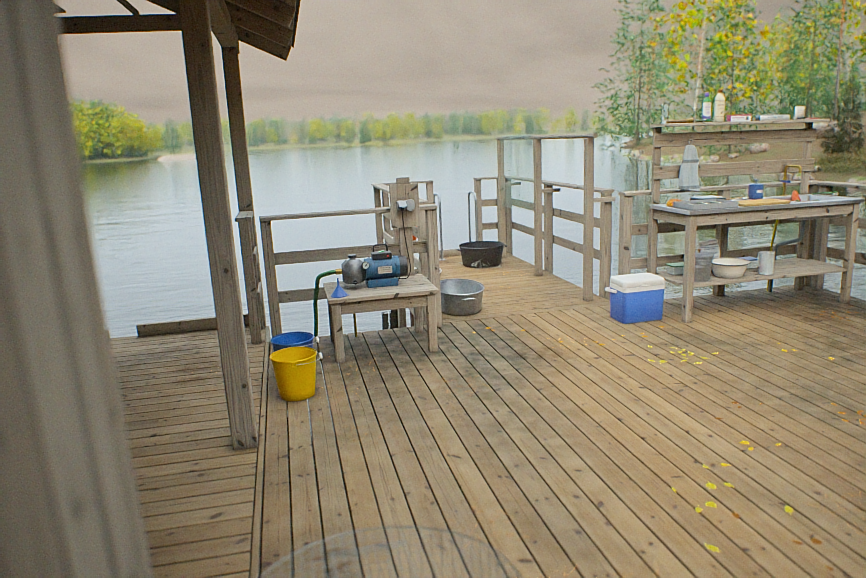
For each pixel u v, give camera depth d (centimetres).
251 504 276.2
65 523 64.2
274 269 486.0
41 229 65.9
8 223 58.0
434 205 501.8
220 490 288.4
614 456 303.6
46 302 65.5
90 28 474.8
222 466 310.4
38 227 65.2
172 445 334.5
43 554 58.1
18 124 62.2
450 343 482.4
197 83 285.7
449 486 284.3
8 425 54.1
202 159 293.2
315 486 288.9
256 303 495.4
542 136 646.2
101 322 87.1
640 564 226.1
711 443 310.8
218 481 296.3
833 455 292.9
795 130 550.5
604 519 254.2
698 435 319.6
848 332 463.8
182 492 287.7
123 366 462.0
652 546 235.8
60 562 61.8
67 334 70.9
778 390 368.6
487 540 247.1
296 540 249.5
